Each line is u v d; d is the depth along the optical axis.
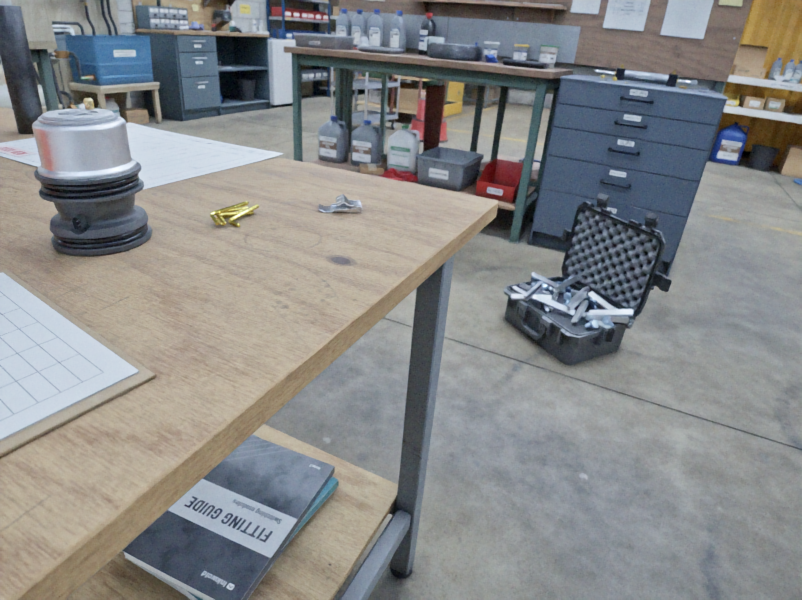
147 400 0.285
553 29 2.771
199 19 5.923
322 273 0.450
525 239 2.866
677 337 1.993
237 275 0.434
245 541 0.771
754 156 5.407
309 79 7.686
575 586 1.033
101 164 0.426
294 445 1.033
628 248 1.815
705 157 2.225
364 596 0.791
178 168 0.728
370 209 0.619
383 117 4.141
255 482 0.874
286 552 0.817
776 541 1.153
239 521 0.802
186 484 0.257
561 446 1.404
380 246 0.515
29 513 0.213
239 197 0.627
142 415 0.274
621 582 1.045
